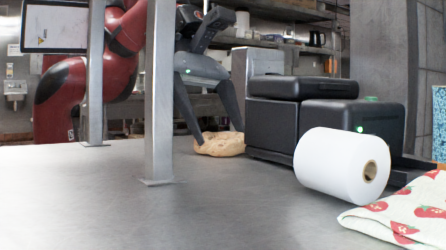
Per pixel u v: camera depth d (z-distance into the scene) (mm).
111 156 584
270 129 553
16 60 6025
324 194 405
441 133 474
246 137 601
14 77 6042
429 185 358
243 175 489
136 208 346
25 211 310
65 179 432
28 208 319
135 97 3062
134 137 3273
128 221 311
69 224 292
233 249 265
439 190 351
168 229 299
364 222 288
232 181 458
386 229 271
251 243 276
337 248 264
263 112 564
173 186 428
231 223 318
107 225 298
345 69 12330
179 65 653
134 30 779
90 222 302
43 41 1030
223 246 270
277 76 544
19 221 285
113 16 825
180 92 628
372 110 467
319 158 376
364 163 352
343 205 365
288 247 269
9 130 6085
